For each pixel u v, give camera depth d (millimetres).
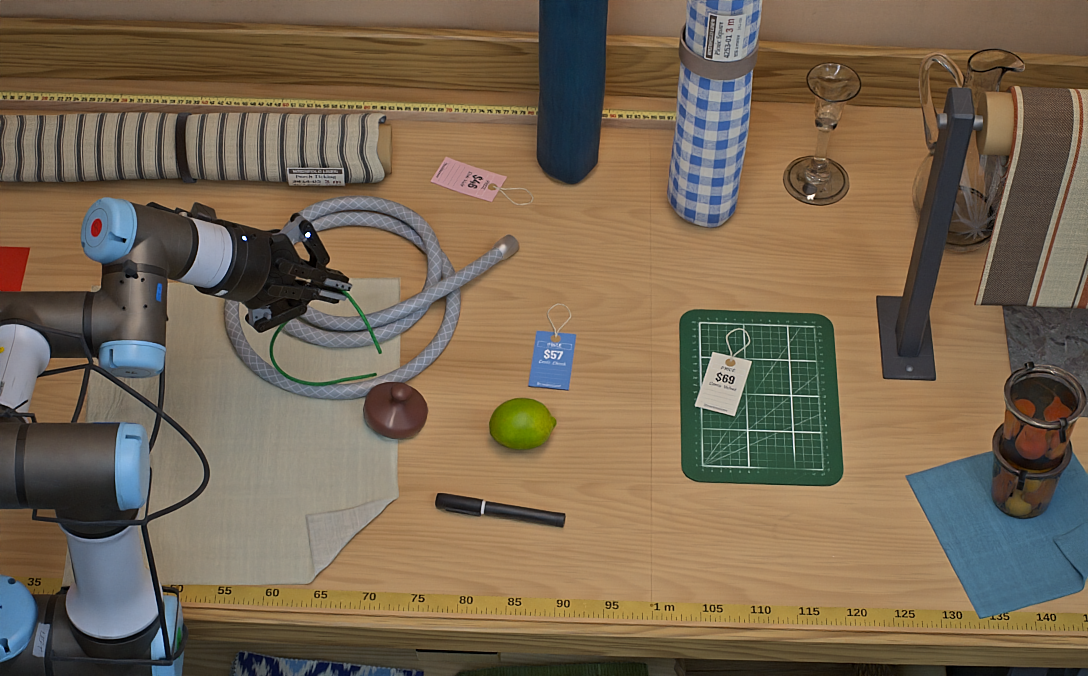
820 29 2728
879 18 2711
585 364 2505
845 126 2752
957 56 2708
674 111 2736
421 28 2713
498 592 2313
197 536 2345
